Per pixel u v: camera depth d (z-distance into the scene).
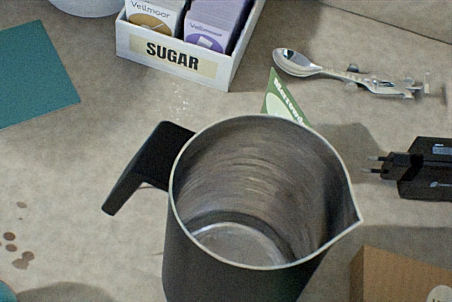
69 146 0.543
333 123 0.582
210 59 0.558
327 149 0.390
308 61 0.607
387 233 0.531
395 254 0.482
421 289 0.470
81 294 0.480
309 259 0.348
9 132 0.544
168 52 0.569
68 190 0.522
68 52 0.592
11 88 0.565
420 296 0.467
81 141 0.546
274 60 0.592
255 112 0.579
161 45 0.565
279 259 0.507
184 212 0.474
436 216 0.544
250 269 0.345
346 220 0.370
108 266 0.493
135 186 0.392
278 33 0.630
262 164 0.445
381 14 0.641
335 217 0.394
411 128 0.588
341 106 0.592
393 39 0.641
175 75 0.591
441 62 0.632
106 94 0.573
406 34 0.646
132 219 0.515
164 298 0.485
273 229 0.506
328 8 0.653
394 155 0.514
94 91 0.574
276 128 0.407
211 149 0.420
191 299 0.417
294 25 0.637
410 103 0.599
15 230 0.500
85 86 0.575
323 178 0.408
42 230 0.503
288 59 0.607
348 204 0.370
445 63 0.632
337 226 0.384
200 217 0.505
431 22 0.629
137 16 0.558
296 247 0.484
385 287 0.468
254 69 0.604
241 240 0.514
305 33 0.633
